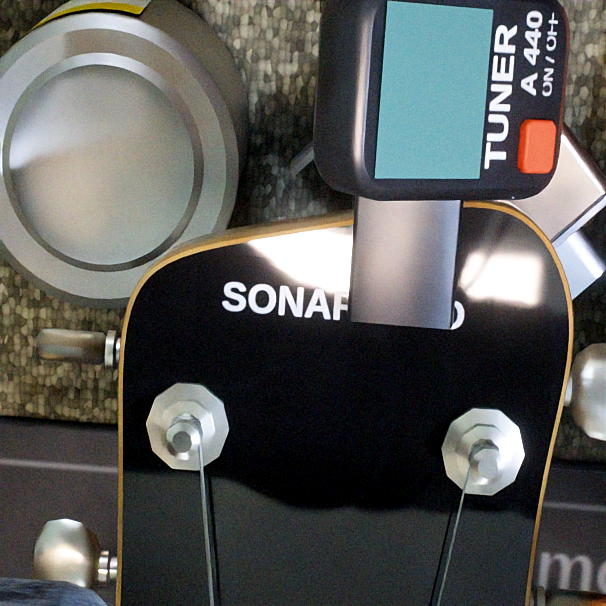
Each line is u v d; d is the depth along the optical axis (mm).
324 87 237
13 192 337
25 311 390
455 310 279
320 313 280
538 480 284
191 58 329
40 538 305
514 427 281
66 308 390
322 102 238
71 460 397
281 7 370
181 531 286
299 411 283
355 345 281
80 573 306
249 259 279
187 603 288
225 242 279
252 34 372
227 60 366
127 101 334
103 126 335
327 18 236
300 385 282
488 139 246
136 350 282
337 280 279
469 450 279
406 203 272
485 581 287
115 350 299
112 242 342
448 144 241
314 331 281
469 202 277
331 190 381
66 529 305
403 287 275
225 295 280
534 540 286
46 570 306
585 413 298
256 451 284
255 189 382
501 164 249
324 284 279
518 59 248
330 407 283
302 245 278
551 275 278
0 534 402
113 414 397
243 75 374
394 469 284
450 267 274
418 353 281
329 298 280
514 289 279
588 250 368
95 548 305
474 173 245
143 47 328
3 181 338
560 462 396
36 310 390
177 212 338
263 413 283
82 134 336
